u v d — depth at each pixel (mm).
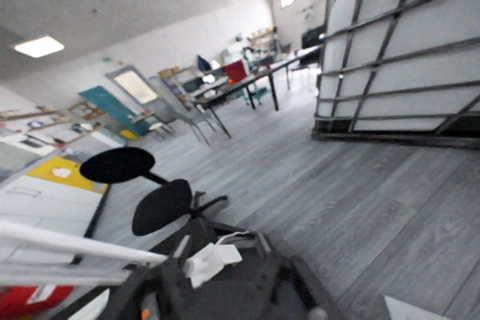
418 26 517
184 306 67
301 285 98
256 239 147
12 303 753
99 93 3292
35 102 3148
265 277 86
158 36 3564
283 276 103
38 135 2472
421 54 554
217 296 77
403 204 683
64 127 3241
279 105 2311
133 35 3271
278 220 835
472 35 482
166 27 3545
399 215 655
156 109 4532
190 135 2724
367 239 628
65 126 3302
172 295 73
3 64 2314
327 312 68
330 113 999
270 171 1181
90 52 3143
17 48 2064
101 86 3241
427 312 437
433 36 521
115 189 1986
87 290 914
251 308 65
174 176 1686
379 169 862
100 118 3911
